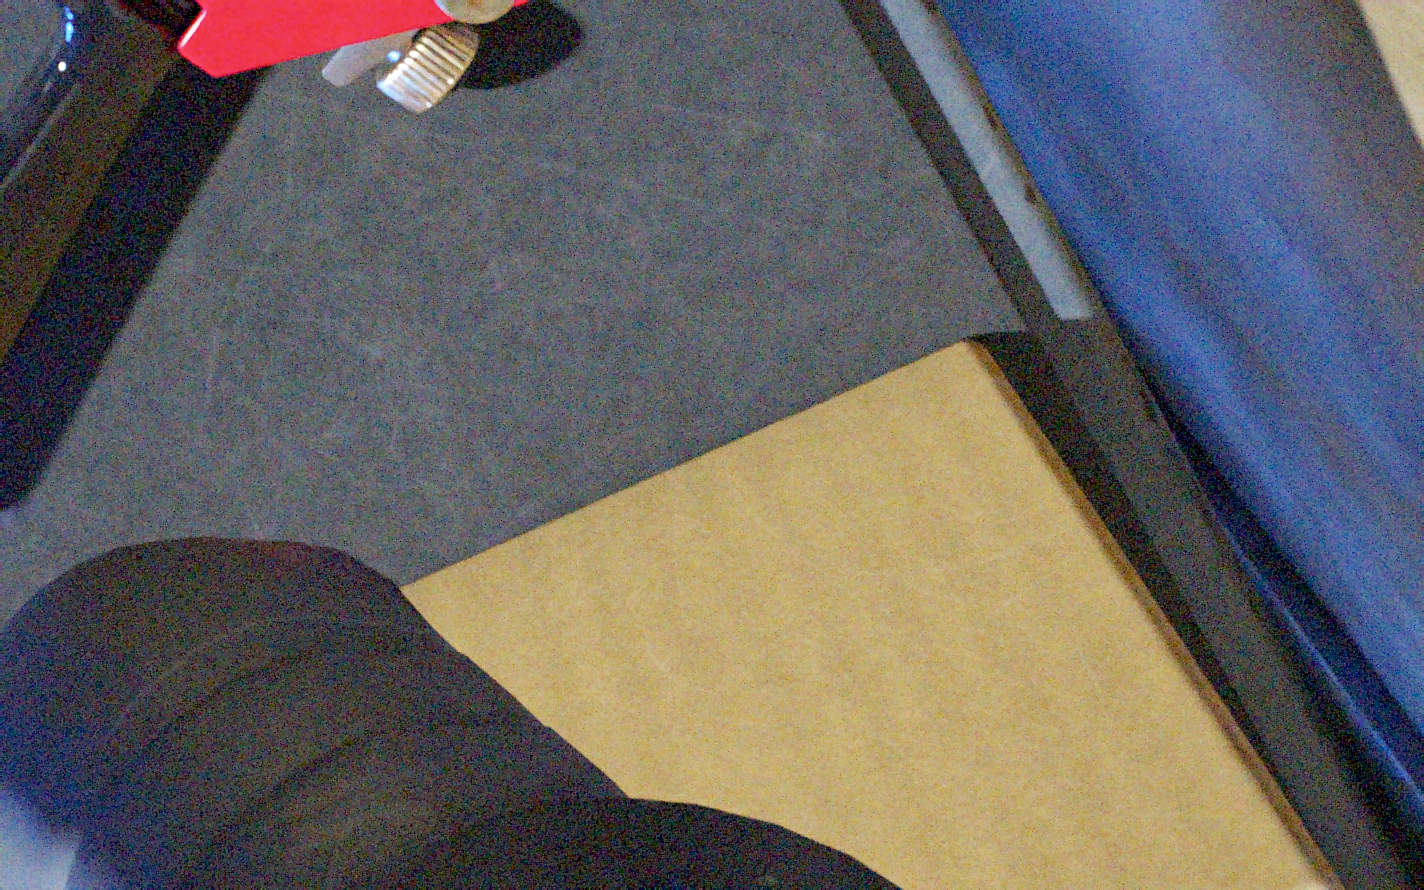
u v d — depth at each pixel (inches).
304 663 2.79
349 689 2.76
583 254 11.62
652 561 11.57
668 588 11.33
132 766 2.74
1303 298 22.49
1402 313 18.51
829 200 11.73
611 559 11.71
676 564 11.47
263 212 11.21
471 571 12.09
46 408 11.48
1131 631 9.85
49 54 10.13
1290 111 18.17
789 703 10.31
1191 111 22.43
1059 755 9.41
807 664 10.48
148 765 2.71
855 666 10.34
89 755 2.76
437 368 11.77
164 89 10.83
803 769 9.92
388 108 11.08
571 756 2.81
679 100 11.33
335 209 11.27
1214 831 8.77
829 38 11.32
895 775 9.68
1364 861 14.78
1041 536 10.59
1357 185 17.42
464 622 11.74
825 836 9.54
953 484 11.16
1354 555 29.64
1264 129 19.56
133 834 2.68
